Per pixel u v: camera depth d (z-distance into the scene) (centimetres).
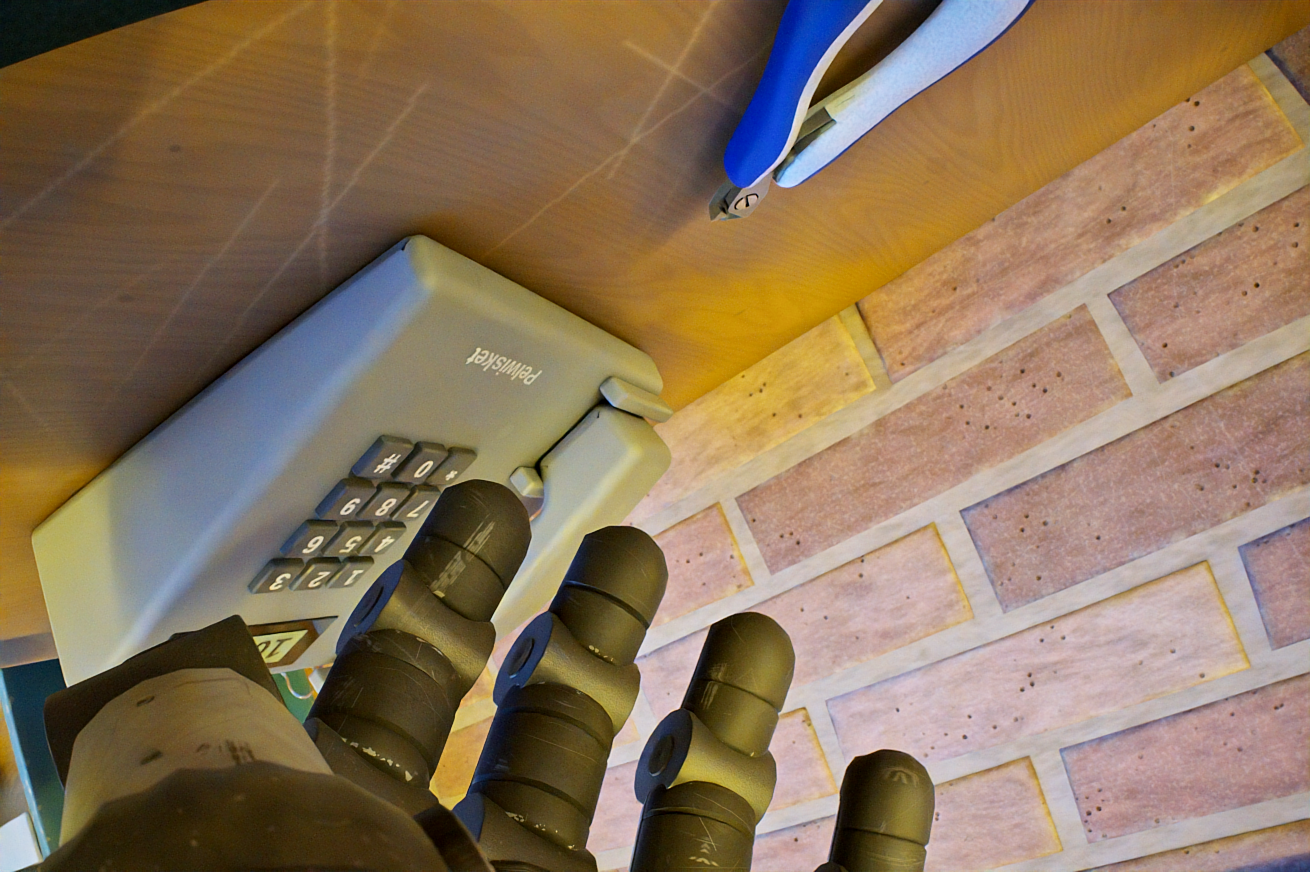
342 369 23.5
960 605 40.1
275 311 24.1
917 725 42.0
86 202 16.9
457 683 17.5
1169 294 32.3
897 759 17.6
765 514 47.2
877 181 29.3
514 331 26.4
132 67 14.1
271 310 23.9
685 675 51.4
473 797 17.6
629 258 28.9
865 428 42.9
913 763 17.6
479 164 21.0
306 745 9.2
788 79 19.3
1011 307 37.1
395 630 17.3
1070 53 24.1
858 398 43.1
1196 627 32.6
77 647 29.4
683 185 25.4
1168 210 31.8
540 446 34.9
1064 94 26.8
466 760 64.8
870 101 21.5
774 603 47.1
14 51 9.9
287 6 14.1
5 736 142.5
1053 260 35.5
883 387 42.2
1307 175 28.1
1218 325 31.1
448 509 19.0
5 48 9.7
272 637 34.0
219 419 25.8
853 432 43.5
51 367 22.1
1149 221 32.4
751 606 48.3
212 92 15.5
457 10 15.7
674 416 50.4
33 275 18.3
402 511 31.2
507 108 19.2
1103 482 35.1
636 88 20.0
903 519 42.1
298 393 24.2
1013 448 37.9
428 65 17.0
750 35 19.2
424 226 22.8
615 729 19.7
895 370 41.3
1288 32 27.0
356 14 14.9
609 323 33.8
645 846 18.0
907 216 33.4
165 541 26.9
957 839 40.6
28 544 32.8
